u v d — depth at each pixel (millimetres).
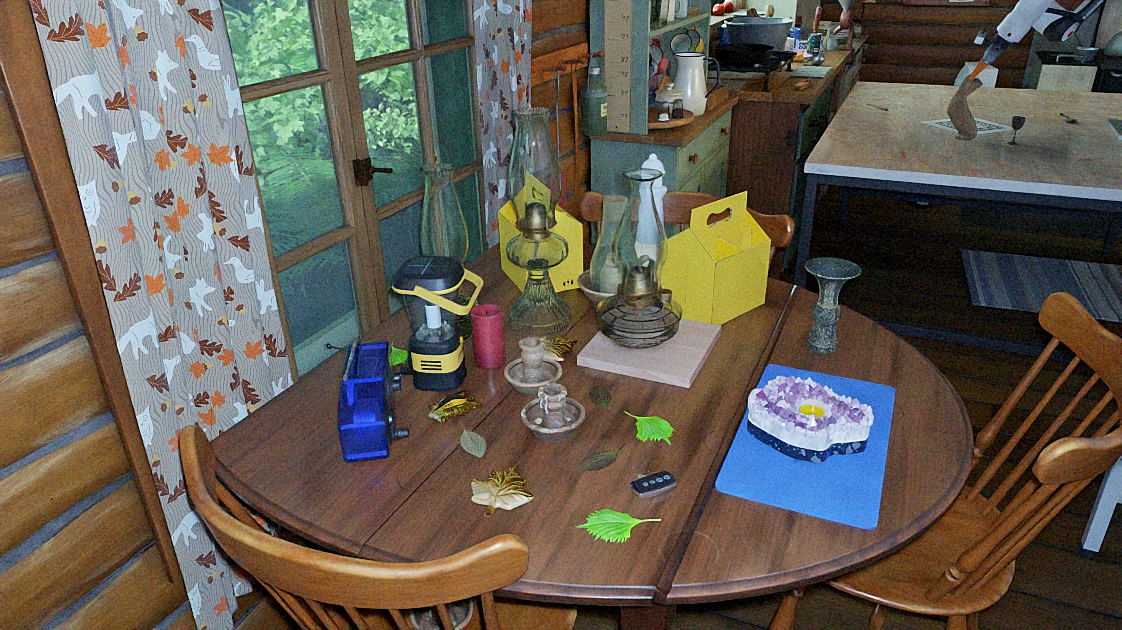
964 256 3793
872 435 1241
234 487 1177
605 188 2772
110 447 1202
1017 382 2764
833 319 1468
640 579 981
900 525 1059
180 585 1379
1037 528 1218
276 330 1402
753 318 1633
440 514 1101
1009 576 1359
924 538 1464
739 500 1113
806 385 1267
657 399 1359
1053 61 4248
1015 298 3365
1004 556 1272
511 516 1094
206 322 1260
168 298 1156
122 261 1072
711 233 1600
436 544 1047
